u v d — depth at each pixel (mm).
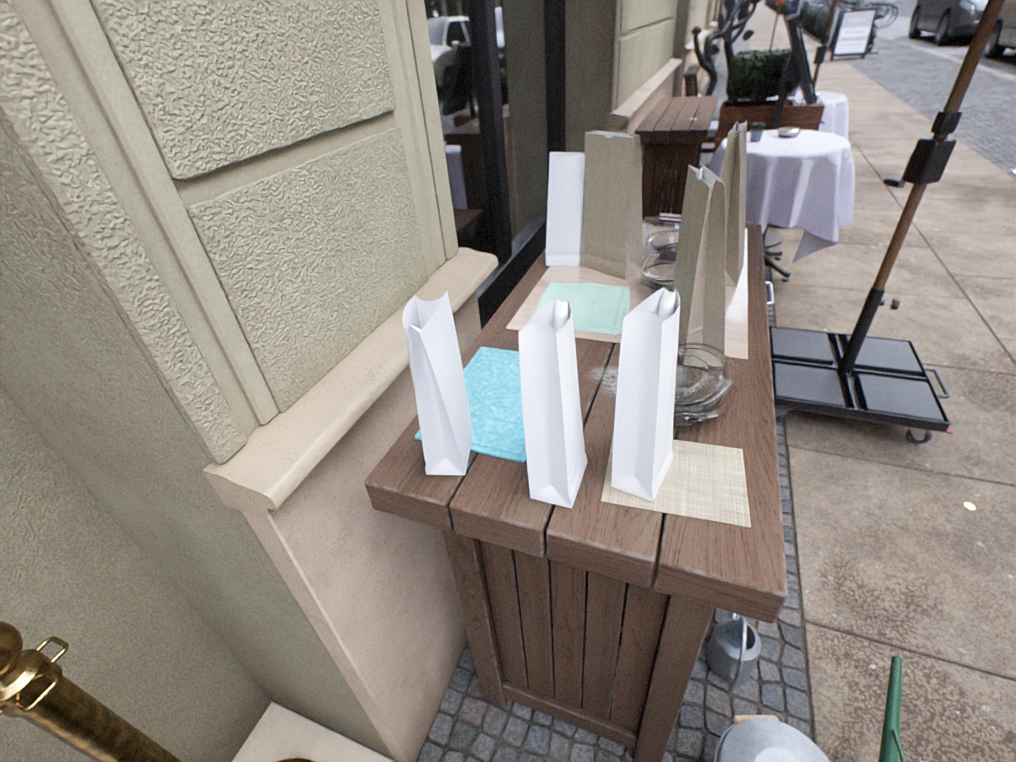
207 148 491
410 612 1029
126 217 434
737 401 741
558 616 909
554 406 536
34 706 553
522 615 958
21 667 565
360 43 667
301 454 595
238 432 583
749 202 2700
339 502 740
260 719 1281
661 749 1045
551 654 1015
